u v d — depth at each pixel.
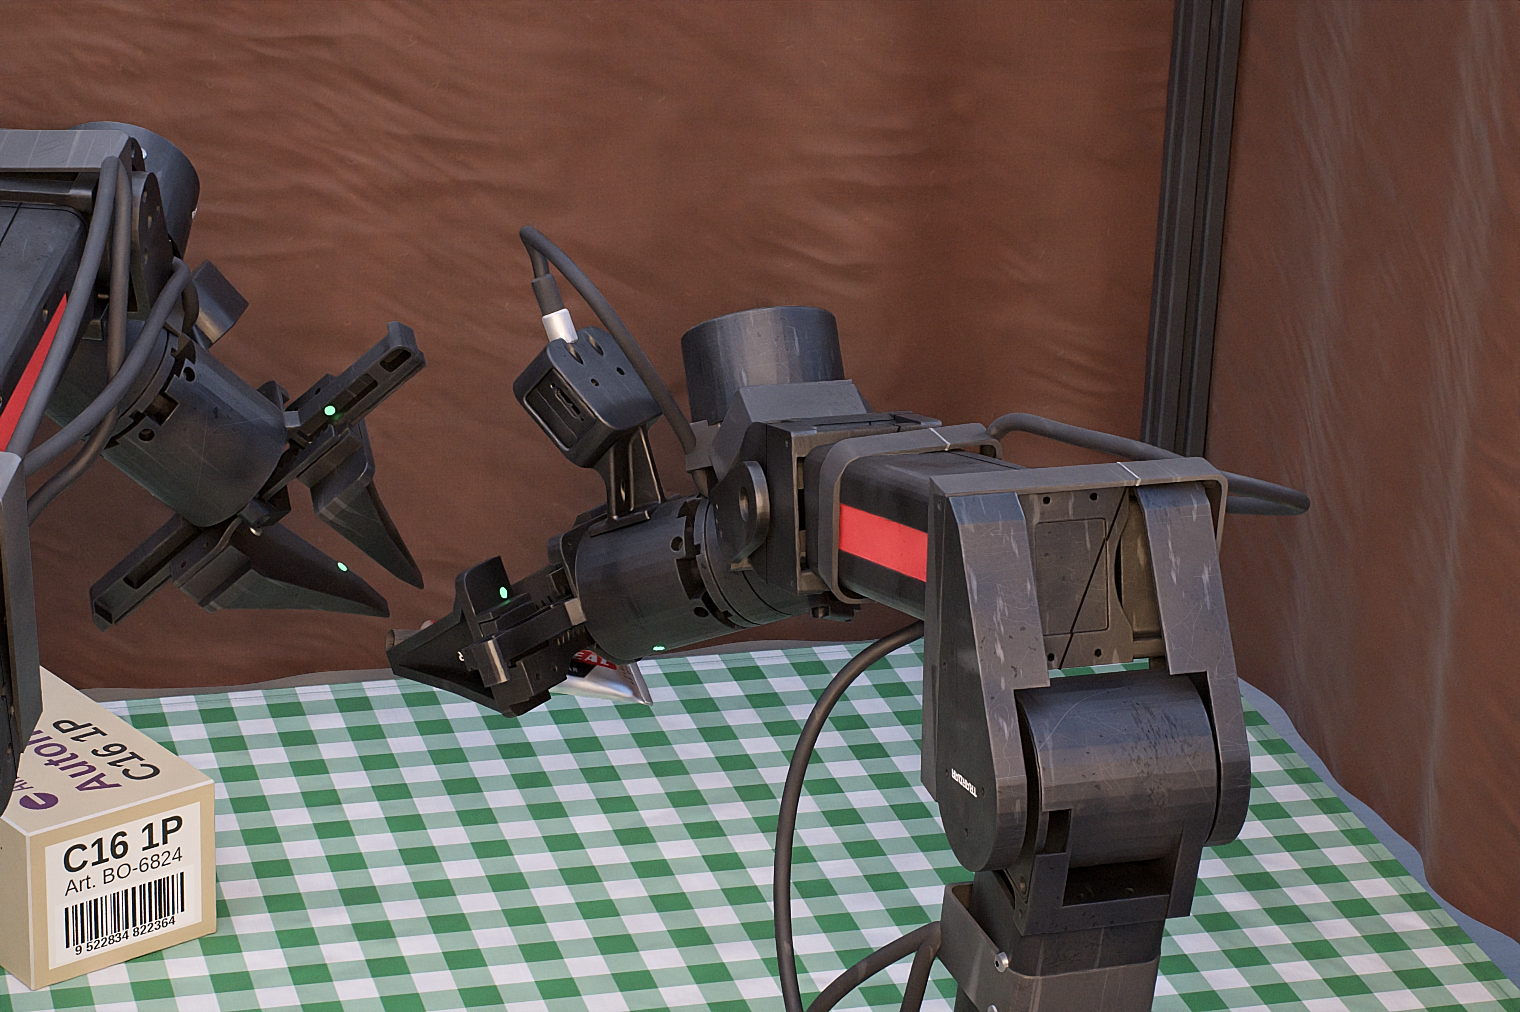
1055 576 1.220
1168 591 1.208
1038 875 1.194
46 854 1.830
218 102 2.064
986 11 2.168
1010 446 2.278
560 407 1.520
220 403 1.483
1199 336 2.232
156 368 1.462
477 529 2.196
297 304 2.125
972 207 2.211
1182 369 2.244
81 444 2.118
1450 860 1.991
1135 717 1.196
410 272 2.132
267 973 1.877
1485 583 1.937
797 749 1.421
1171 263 2.212
